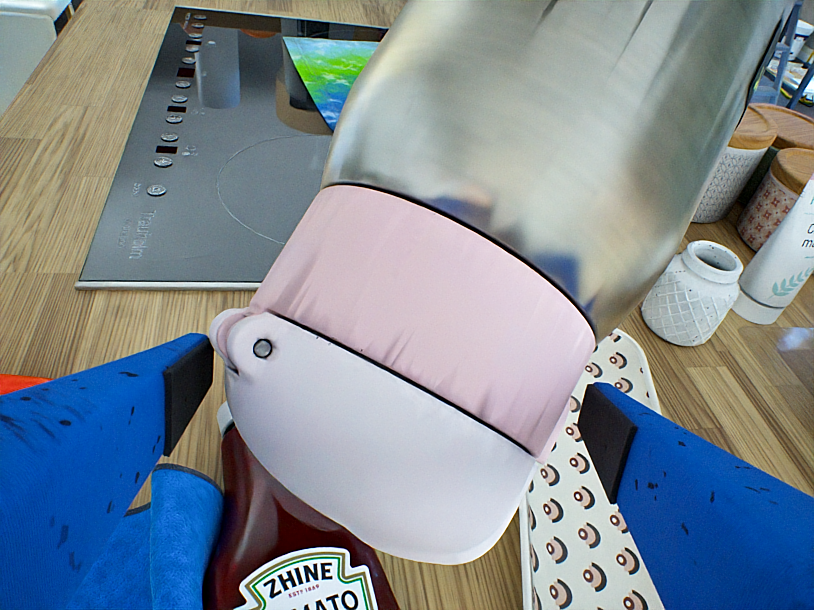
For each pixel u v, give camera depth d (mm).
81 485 63
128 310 425
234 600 253
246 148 606
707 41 90
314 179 584
